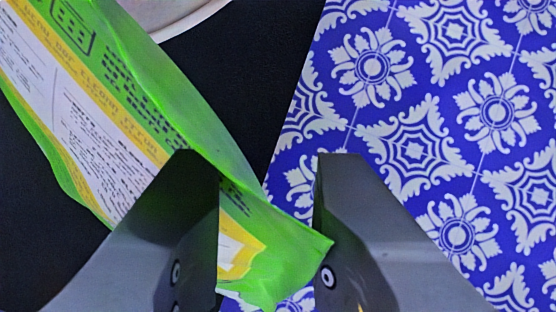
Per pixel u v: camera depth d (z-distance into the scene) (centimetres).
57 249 59.1
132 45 30.3
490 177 61.3
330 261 27.3
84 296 24.2
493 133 61.8
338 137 61.4
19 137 60.2
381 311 25.5
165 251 25.5
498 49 62.8
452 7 63.2
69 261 59.0
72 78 31.4
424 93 62.1
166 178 27.5
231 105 61.1
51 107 34.5
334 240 26.9
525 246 60.6
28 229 59.3
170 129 28.9
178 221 26.3
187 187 27.3
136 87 28.8
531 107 62.2
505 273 60.3
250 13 62.2
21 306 58.4
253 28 62.0
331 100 61.8
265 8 62.3
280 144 61.2
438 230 60.6
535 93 62.4
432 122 61.8
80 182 37.0
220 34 61.9
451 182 61.2
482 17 63.2
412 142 61.5
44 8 29.9
